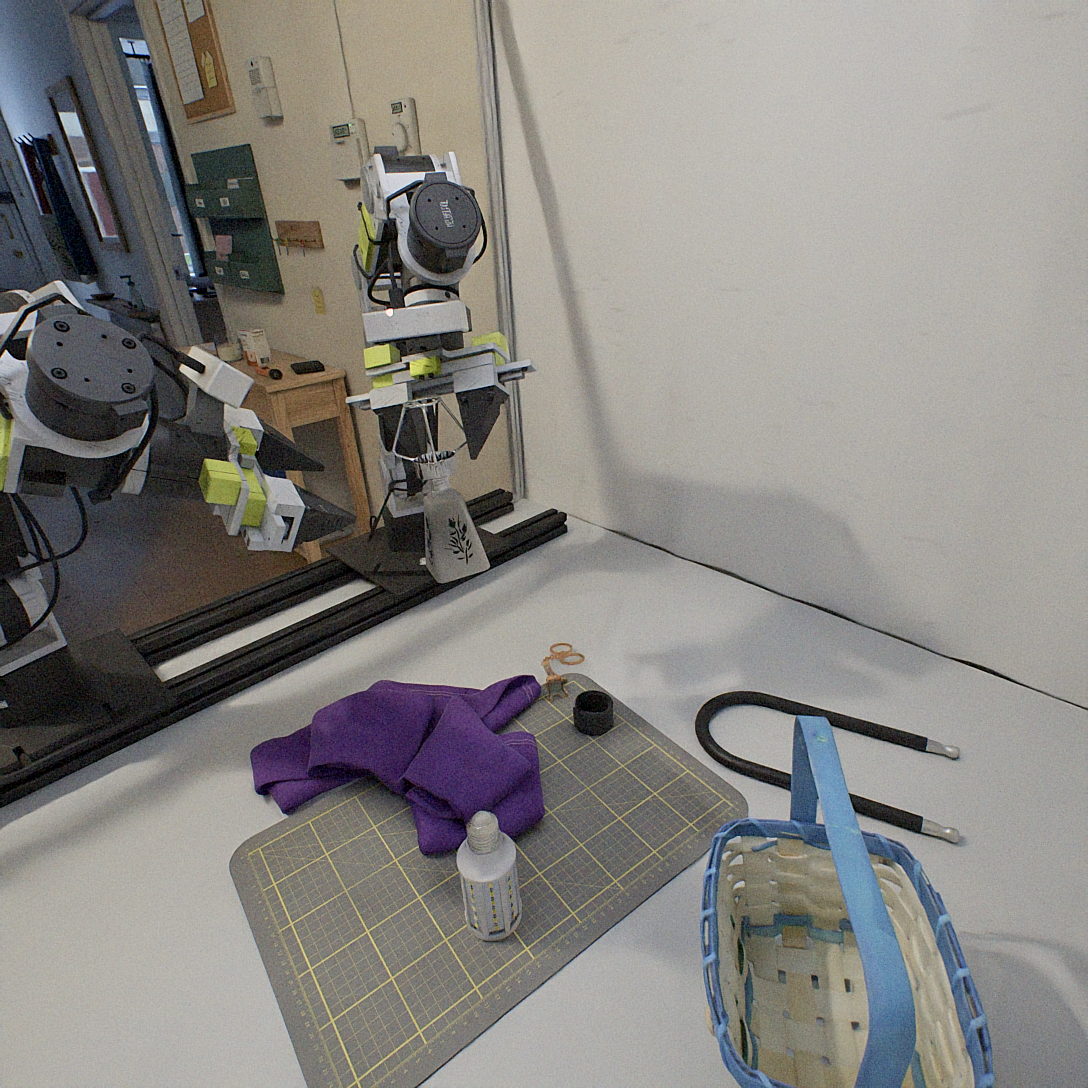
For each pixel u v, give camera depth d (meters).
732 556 1.105
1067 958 0.562
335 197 1.949
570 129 1.031
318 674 0.934
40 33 3.403
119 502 3.456
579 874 0.640
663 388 1.083
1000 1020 0.524
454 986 0.558
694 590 1.076
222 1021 0.549
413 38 1.489
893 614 0.937
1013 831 0.665
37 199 4.375
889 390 0.836
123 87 3.170
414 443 0.687
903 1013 0.321
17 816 0.747
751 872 0.557
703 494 1.096
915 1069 0.471
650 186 0.970
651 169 0.960
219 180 2.468
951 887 0.617
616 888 0.626
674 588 1.084
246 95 2.122
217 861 0.679
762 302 0.913
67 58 3.244
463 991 0.554
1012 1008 0.531
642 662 0.920
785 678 0.877
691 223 0.941
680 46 0.874
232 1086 0.510
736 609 1.022
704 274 0.955
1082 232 0.665
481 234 1.544
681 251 0.969
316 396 2.228
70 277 4.419
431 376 0.657
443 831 0.666
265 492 0.514
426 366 0.655
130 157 3.256
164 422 0.504
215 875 0.665
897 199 0.763
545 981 0.560
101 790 0.771
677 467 1.110
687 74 0.878
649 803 0.708
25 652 0.784
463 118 1.460
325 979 0.569
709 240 0.933
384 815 0.713
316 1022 0.541
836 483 0.930
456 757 0.725
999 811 0.686
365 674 0.929
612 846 0.665
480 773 0.695
